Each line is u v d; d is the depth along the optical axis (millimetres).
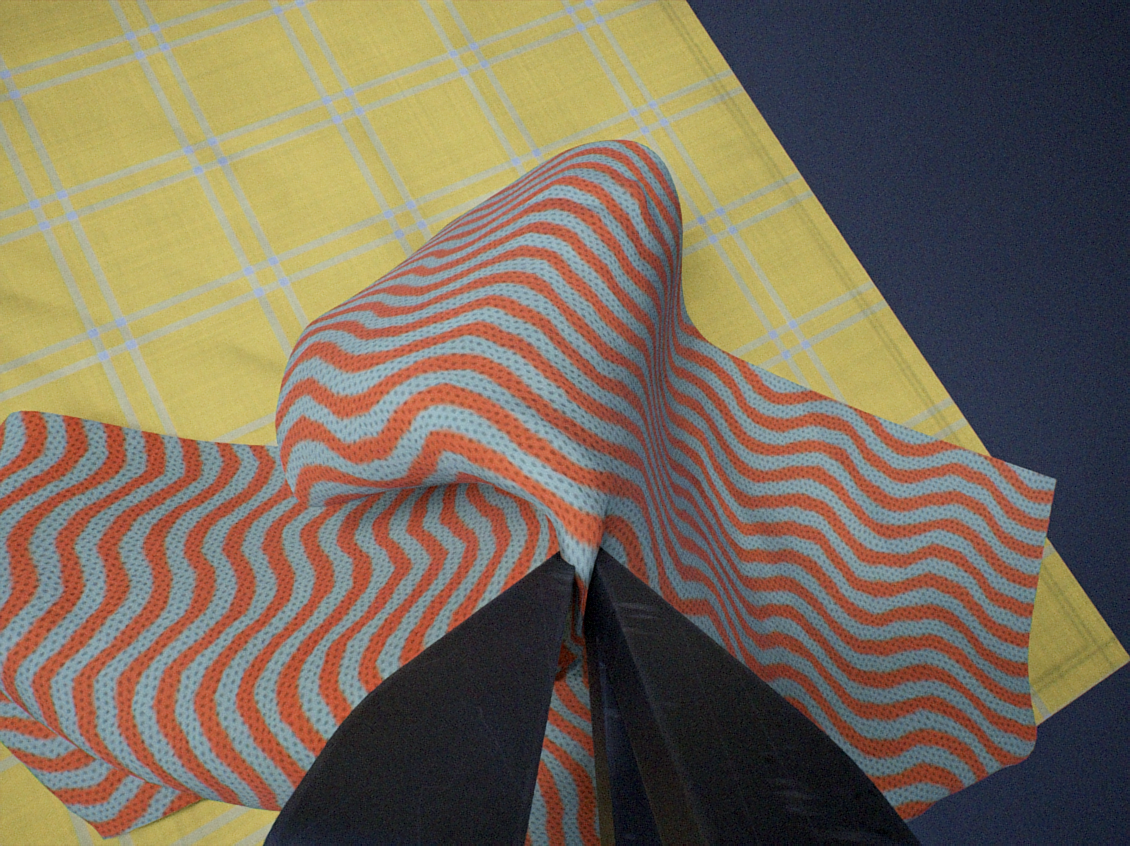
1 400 213
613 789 97
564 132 256
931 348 251
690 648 92
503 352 137
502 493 165
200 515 194
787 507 227
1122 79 290
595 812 170
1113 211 273
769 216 256
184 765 150
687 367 227
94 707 156
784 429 235
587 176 178
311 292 231
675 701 80
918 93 278
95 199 232
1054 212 270
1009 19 292
